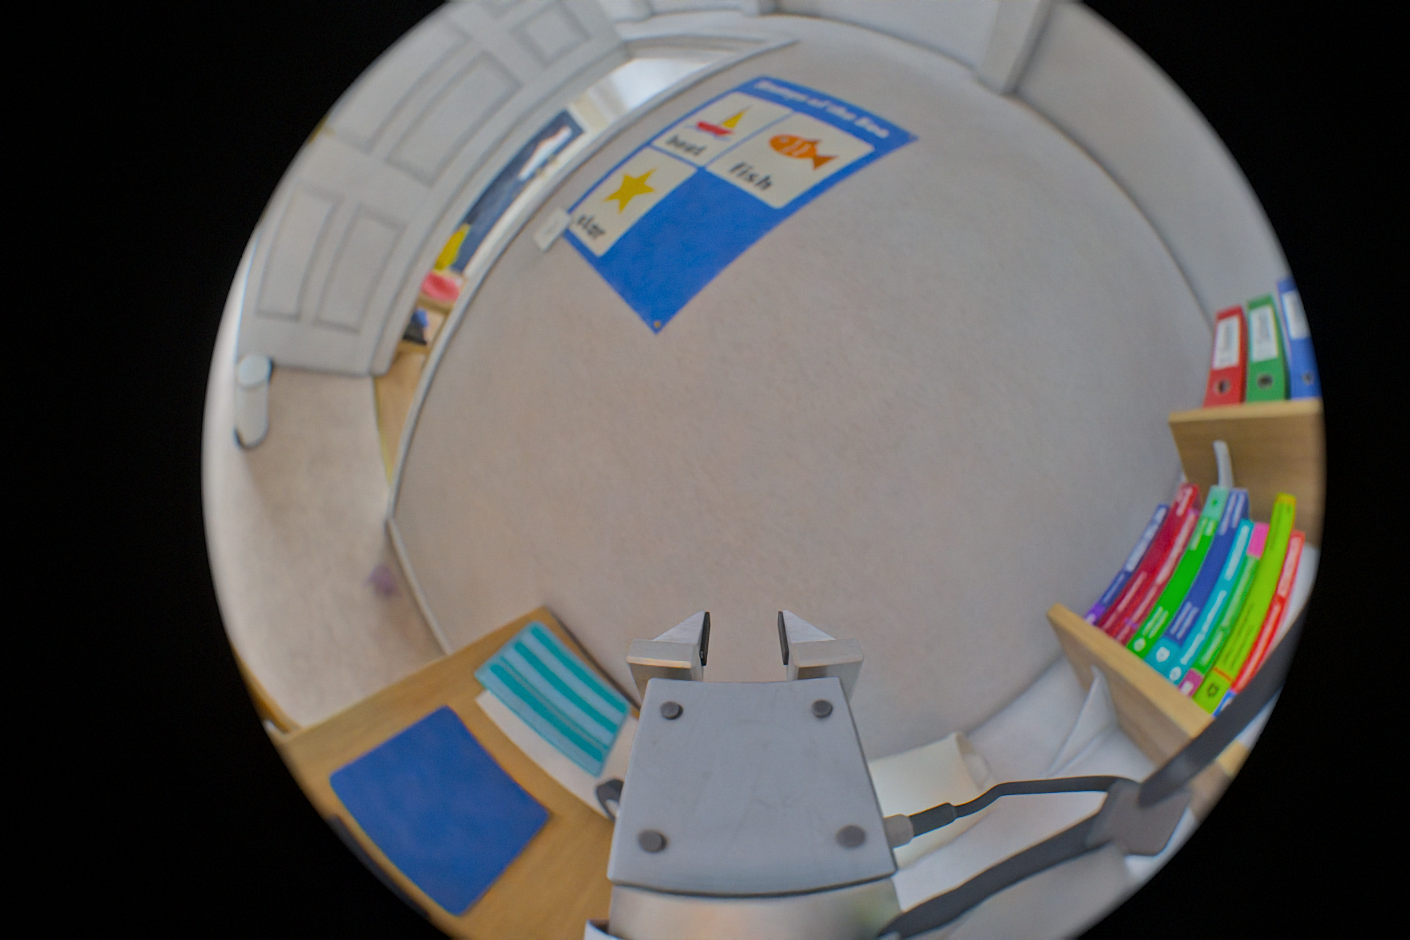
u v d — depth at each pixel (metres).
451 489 0.517
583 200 0.427
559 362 0.442
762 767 0.059
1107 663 0.144
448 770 0.121
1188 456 0.186
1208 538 0.096
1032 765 0.213
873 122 0.333
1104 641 0.164
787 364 0.386
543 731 0.269
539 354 0.450
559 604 0.467
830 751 0.063
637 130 0.406
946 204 0.332
